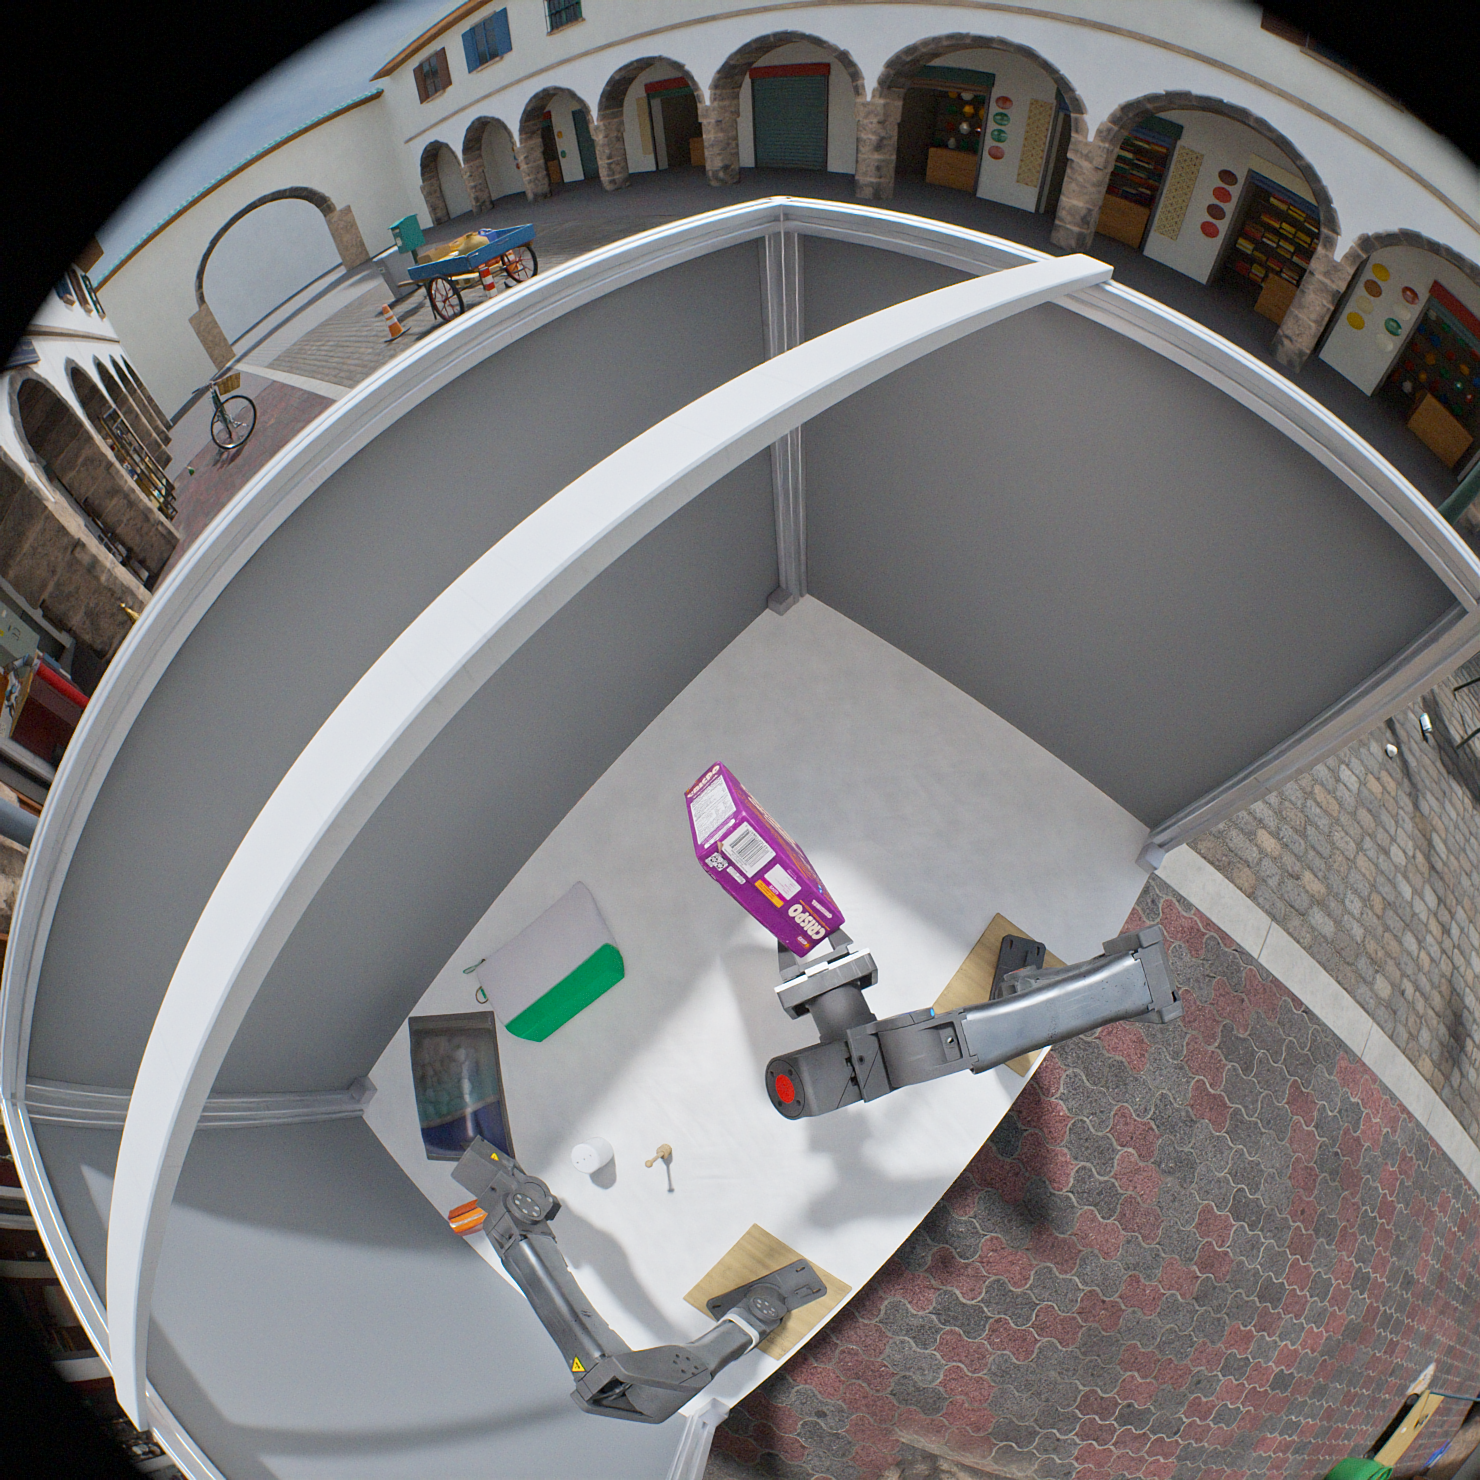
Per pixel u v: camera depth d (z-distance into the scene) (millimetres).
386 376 266
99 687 186
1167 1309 1282
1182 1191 1433
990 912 933
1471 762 1993
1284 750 592
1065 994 456
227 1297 238
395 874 670
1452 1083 1429
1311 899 1749
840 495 834
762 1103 837
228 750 352
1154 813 936
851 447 731
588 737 900
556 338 387
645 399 535
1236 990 1646
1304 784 1900
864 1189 793
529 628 170
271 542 292
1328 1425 842
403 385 286
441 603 161
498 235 2969
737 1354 501
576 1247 745
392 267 3694
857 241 396
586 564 173
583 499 175
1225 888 1762
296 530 307
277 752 410
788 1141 818
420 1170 768
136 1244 70
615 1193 782
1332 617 435
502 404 401
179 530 2807
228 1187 379
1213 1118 1509
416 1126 795
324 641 401
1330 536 373
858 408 660
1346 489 322
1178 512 495
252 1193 413
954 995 882
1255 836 1831
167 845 315
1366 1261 1206
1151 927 456
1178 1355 1203
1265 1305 1228
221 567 241
